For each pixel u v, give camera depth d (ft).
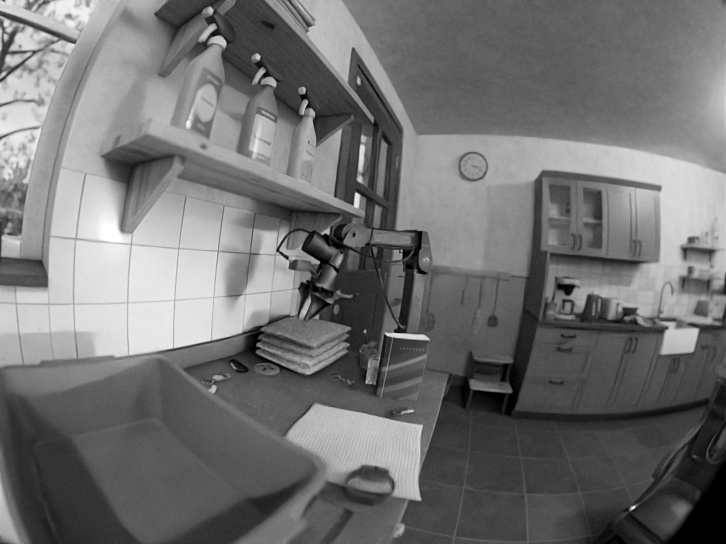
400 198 8.042
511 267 7.741
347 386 2.294
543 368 5.402
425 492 3.410
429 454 4.574
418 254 2.606
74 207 1.296
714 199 3.106
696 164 3.704
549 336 5.458
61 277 1.225
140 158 1.439
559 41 3.411
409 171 8.891
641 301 5.120
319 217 3.212
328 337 2.665
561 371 5.122
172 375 1.226
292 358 2.467
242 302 2.769
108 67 1.331
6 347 0.802
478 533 2.167
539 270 6.330
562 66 4.034
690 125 2.688
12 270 0.934
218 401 1.042
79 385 0.884
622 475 1.849
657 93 2.855
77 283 1.329
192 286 2.211
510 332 7.480
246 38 1.911
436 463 4.242
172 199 1.985
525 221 7.649
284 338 2.560
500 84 5.537
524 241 7.612
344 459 1.295
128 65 1.463
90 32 1.398
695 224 3.852
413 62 5.615
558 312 5.917
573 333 5.125
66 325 1.231
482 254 8.249
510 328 7.500
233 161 1.498
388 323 8.160
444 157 9.146
